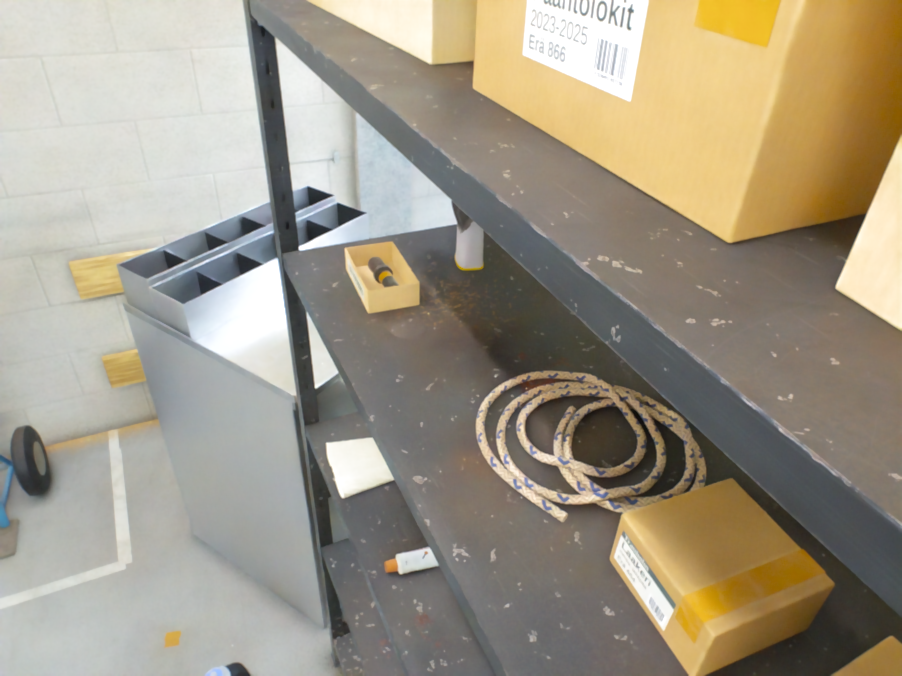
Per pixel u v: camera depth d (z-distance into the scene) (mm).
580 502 703
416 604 1048
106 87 1994
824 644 597
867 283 295
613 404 839
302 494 1655
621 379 893
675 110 356
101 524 2279
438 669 966
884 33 308
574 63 425
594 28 400
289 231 1113
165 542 2232
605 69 399
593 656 577
